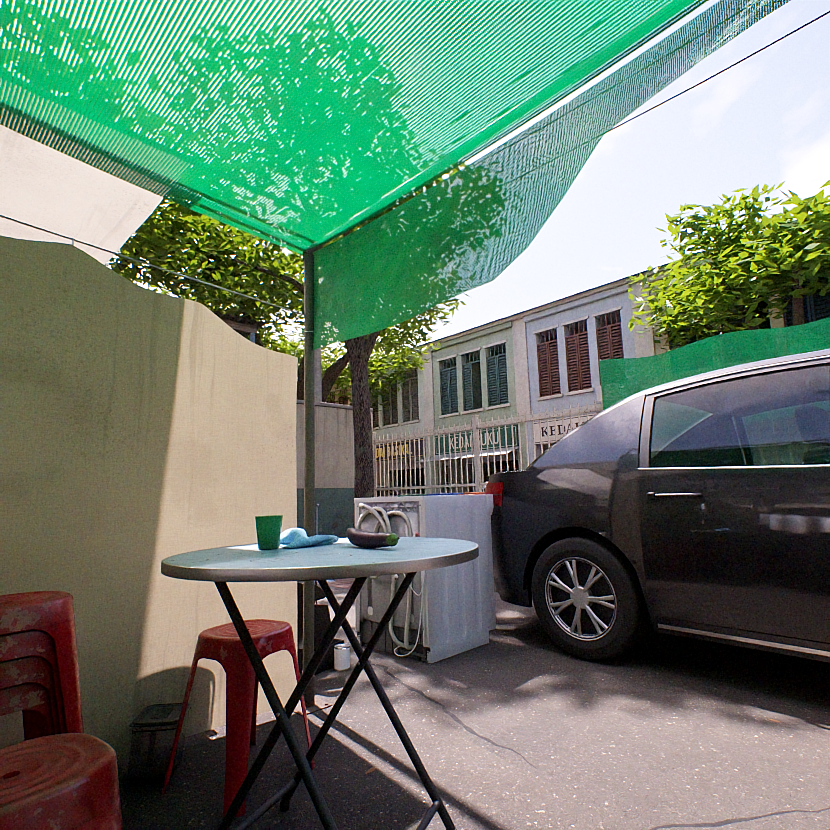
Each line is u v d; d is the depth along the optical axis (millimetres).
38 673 1406
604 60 1502
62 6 1431
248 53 1511
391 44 1460
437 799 1453
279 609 2315
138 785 1768
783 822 1491
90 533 1909
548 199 1671
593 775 1725
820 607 2165
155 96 1694
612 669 2727
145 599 1993
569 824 1482
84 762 945
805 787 1660
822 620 2162
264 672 1242
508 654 3011
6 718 1697
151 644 1992
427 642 2891
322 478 8130
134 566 1981
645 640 3242
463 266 1886
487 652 3059
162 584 2039
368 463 7524
